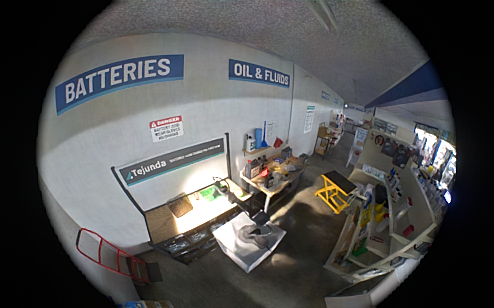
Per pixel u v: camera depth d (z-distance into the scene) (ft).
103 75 1.109
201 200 4.078
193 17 1.377
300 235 5.208
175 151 3.304
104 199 1.920
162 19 1.068
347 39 1.567
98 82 1.087
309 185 9.094
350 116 24.715
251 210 2.411
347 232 4.232
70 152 0.909
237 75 3.757
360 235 2.701
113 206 2.178
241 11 1.373
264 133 5.492
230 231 3.151
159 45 1.748
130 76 1.683
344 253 3.004
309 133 10.541
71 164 0.957
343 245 3.498
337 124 14.799
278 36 2.610
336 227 5.172
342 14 0.696
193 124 3.521
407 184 1.956
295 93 6.636
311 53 3.524
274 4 1.037
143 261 2.644
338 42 1.947
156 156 2.929
